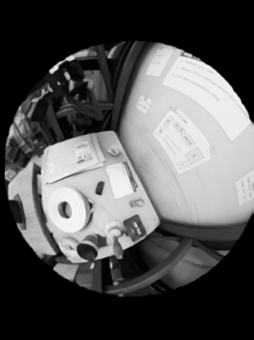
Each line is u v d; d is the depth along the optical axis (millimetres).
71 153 261
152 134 281
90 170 280
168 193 300
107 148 357
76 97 64
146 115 264
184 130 160
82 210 163
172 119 178
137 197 296
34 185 122
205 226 127
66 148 260
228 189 70
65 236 119
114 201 259
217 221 84
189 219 205
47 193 160
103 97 313
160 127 232
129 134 442
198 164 154
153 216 275
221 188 93
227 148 65
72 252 81
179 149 199
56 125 186
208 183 133
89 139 327
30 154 568
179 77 66
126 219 240
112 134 415
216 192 108
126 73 128
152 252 481
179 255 73
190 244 94
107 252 147
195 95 75
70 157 252
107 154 342
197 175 165
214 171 112
